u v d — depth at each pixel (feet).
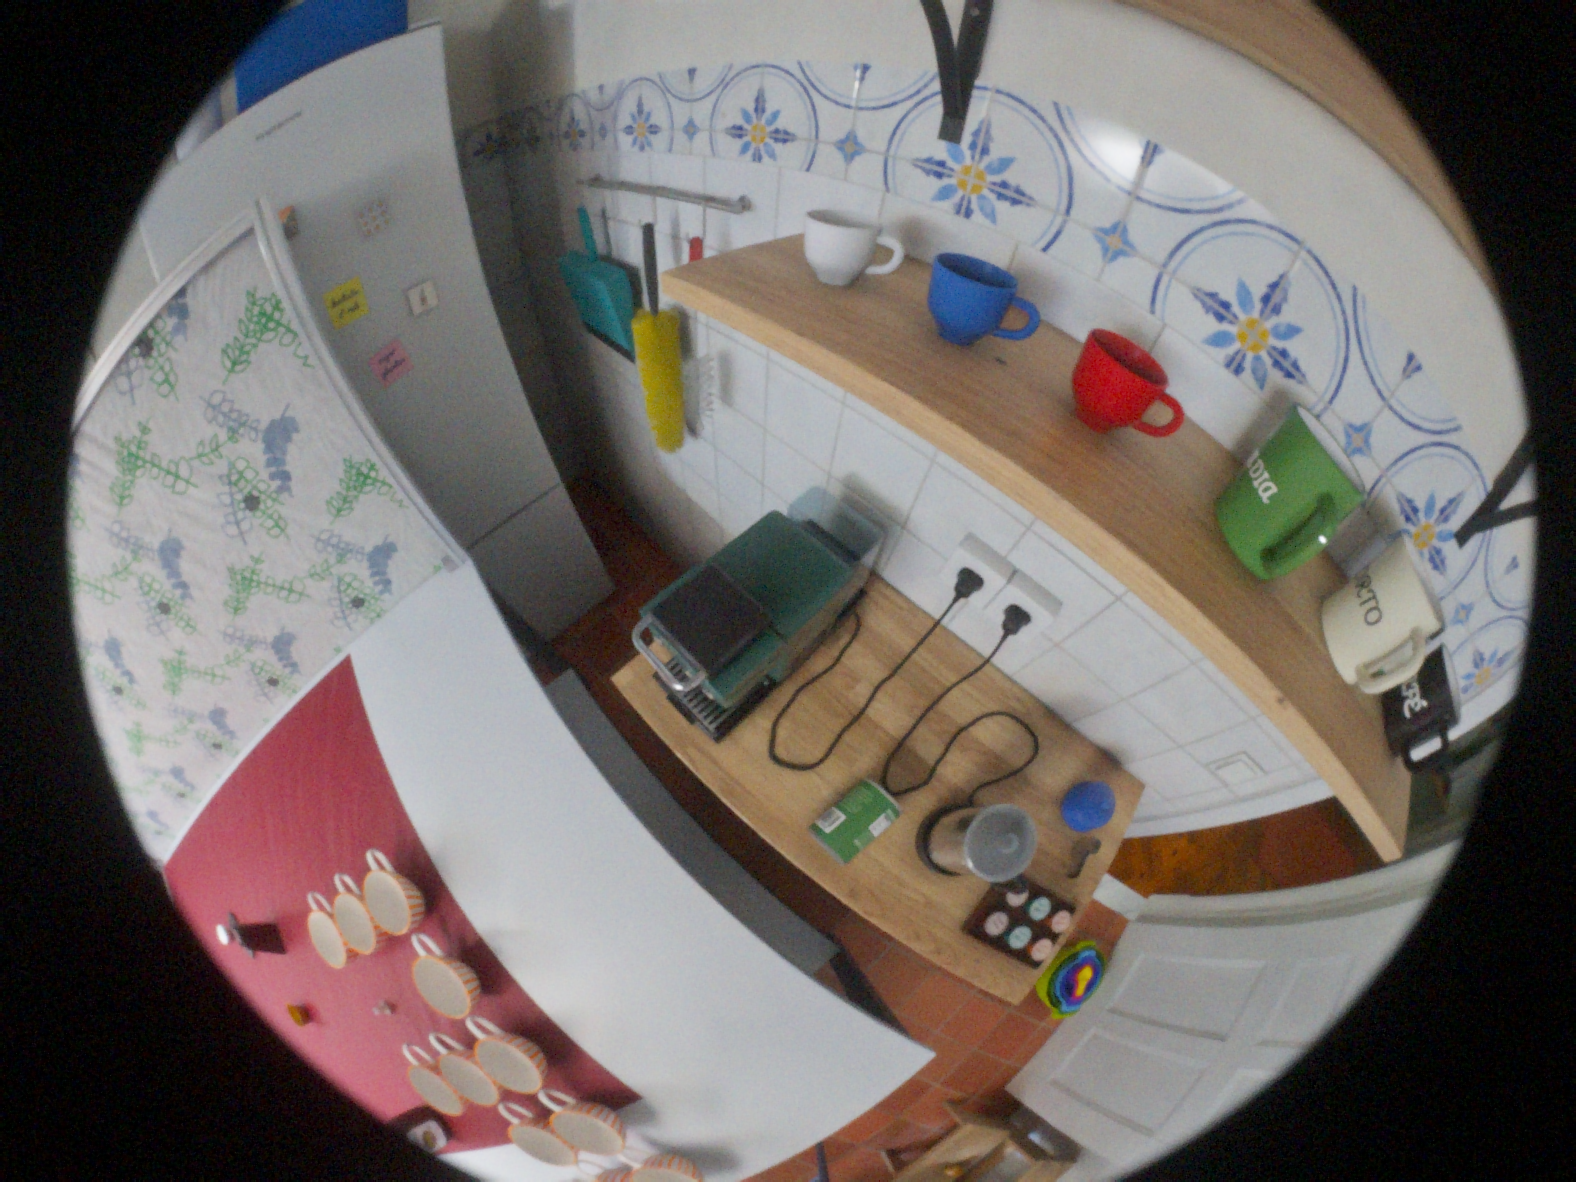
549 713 2.050
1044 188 0.877
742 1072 0.966
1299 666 0.493
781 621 1.621
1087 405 0.764
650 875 1.631
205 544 0.824
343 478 1.553
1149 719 1.646
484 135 2.426
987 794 1.883
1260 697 0.503
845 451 2.192
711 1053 1.031
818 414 2.165
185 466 0.614
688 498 4.094
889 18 0.734
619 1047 0.966
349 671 1.873
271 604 1.336
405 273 1.614
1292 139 0.282
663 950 1.392
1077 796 1.702
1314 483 0.440
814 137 1.201
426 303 1.832
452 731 1.863
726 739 1.988
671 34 1.125
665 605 1.518
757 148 1.368
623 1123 0.555
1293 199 0.390
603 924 1.424
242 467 0.957
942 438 0.793
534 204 2.866
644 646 1.438
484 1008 0.898
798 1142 0.621
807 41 0.928
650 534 5.978
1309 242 0.421
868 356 0.862
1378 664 0.365
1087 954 2.650
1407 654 0.340
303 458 1.285
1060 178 0.826
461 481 2.810
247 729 1.216
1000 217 1.025
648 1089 0.803
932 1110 1.649
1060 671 1.963
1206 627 0.560
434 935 1.093
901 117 0.977
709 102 1.312
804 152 1.270
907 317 0.995
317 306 1.239
